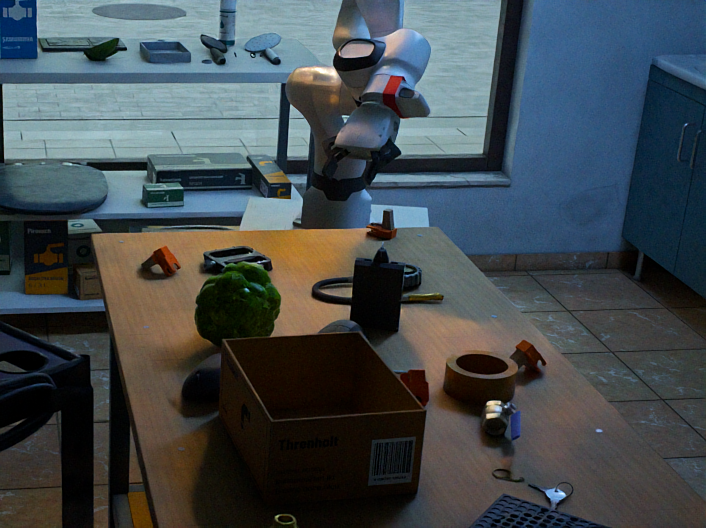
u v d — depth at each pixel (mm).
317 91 2887
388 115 2553
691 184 4283
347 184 2947
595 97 4633
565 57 4560
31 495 3265
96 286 4142
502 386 2004
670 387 3961
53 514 3187
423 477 1801
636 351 4204
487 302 2401
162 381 2053
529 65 4551
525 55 4549
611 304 4565
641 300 4609
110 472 2820
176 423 1924
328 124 2911
